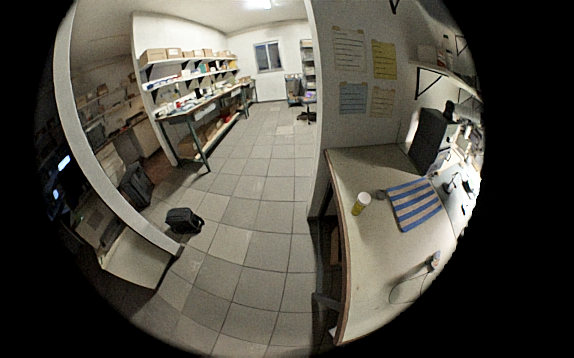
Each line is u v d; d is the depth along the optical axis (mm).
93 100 1024
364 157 453
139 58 1078
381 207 244
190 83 2083
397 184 276
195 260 681
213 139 2189
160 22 1230
